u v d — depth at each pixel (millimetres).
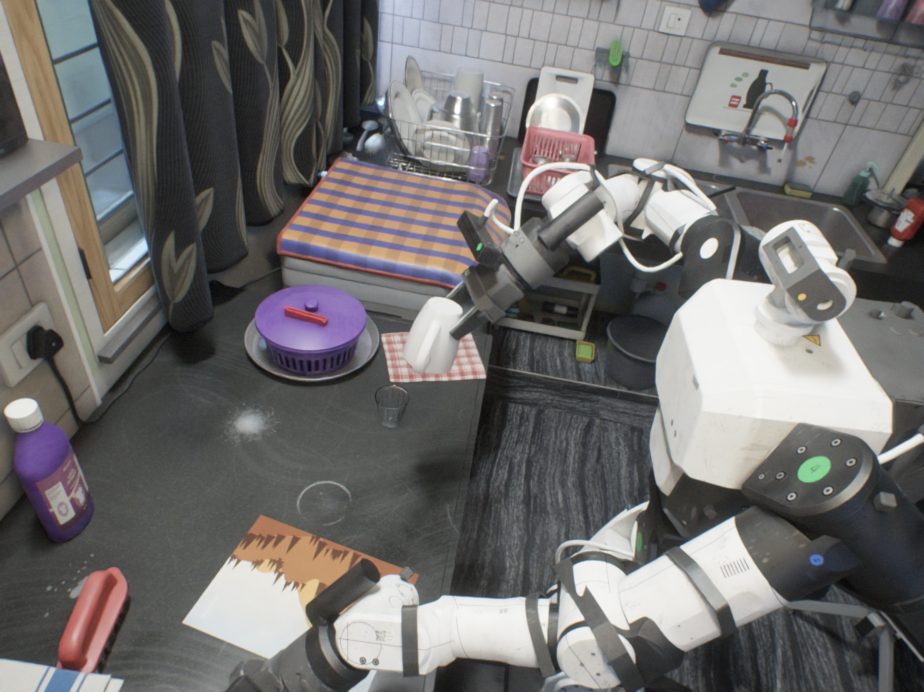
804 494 553
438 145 2095
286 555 1041
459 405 1367
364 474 1191
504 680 1552
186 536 1045
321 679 722
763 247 676
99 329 1194
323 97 1783
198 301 1257
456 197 1889
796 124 2259
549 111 2480
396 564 1056
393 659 688
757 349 694
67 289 1089
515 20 2354
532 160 2362
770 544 574
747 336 711
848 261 794
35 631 900
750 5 2226
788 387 647
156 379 1308
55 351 1017
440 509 1153
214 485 1128
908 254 2265
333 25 1771
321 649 725
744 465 672
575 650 626
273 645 928
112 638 907
